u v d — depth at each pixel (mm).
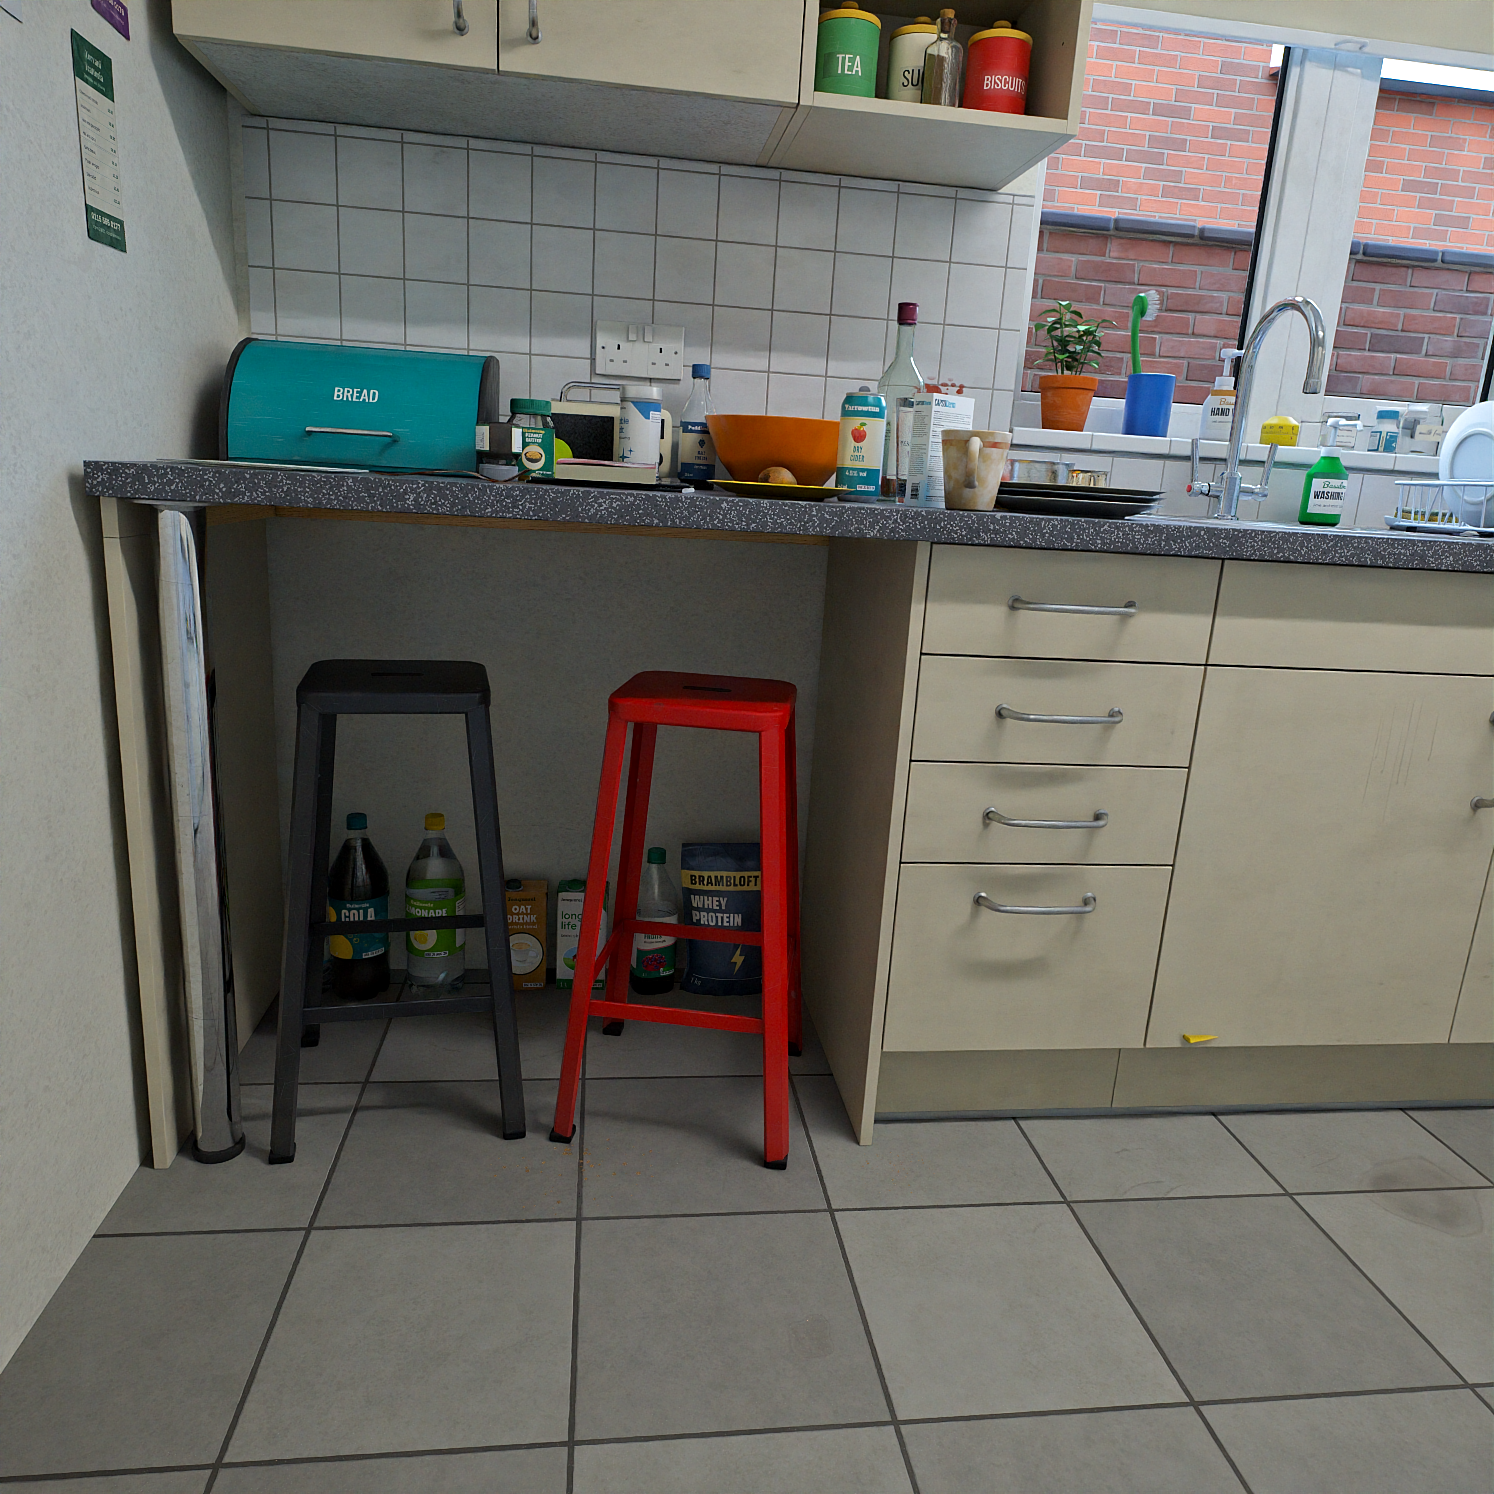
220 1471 1012
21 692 1107
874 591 1571
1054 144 1562
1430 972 1626
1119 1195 1494
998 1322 1252
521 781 1967
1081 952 1539
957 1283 1310
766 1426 1096
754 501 1286
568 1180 1454
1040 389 1974
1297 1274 1361
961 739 1436
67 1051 1225
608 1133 1562
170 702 1297
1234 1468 1081
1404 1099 1759
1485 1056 1759
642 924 1778
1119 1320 1267
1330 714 1498
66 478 1187
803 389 1855
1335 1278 1358
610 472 1397
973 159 1656
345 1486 1005
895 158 1676
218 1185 1402
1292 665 1473
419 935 1880
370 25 1374
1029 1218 1435
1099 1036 1577
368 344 1749
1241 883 1546
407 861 1976
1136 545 1362
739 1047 1820
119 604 1250
